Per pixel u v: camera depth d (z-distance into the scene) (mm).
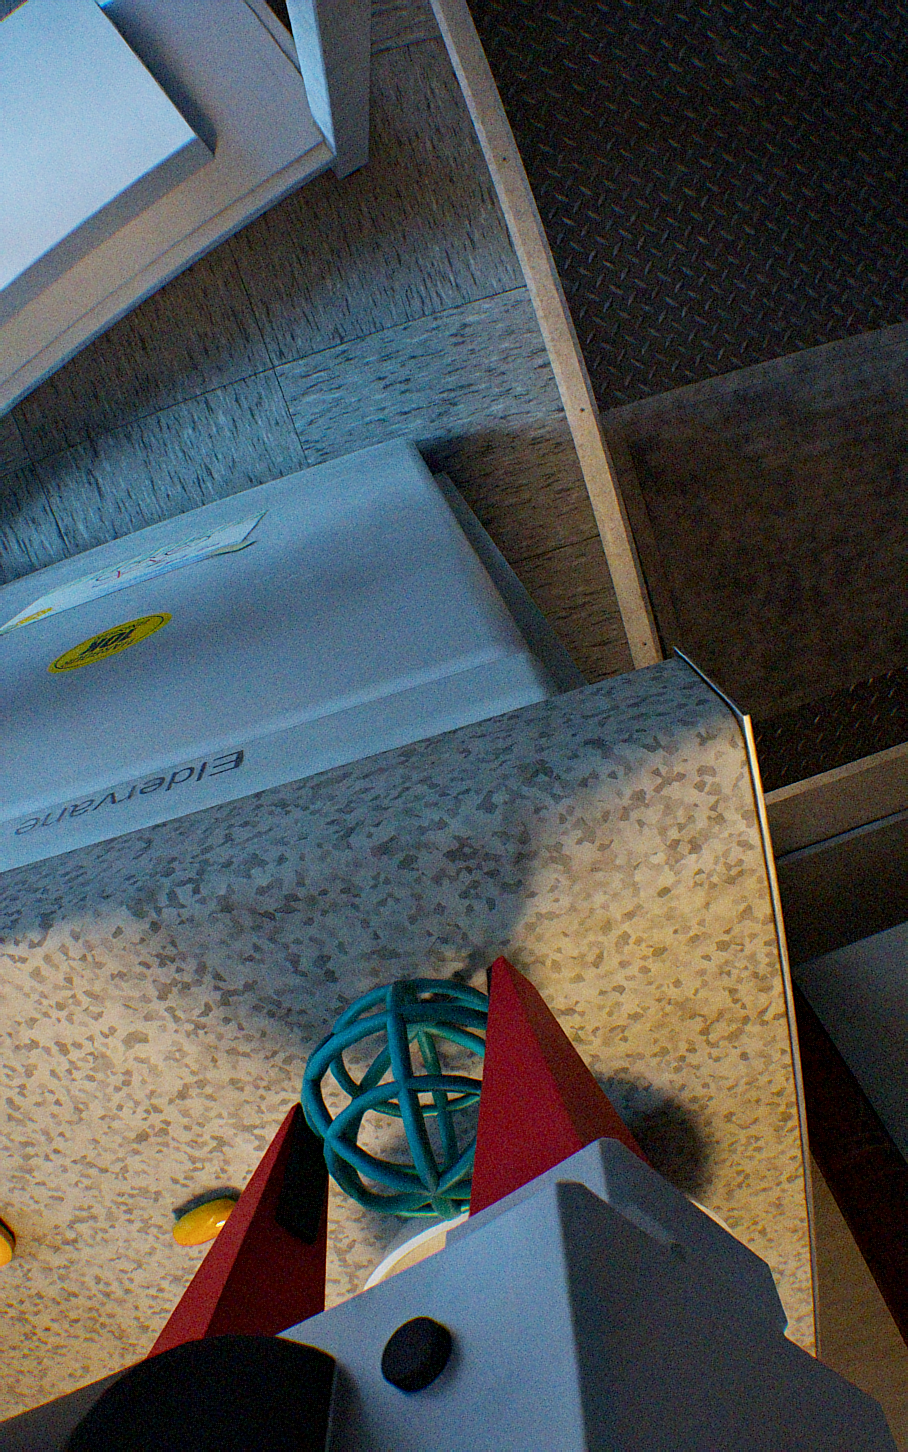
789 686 1150
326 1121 146
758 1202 215
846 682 1157
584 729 177
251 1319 120
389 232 932
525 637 444
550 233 940
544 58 865
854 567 1095
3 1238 199
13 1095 186
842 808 1227
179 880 173
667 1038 189
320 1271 139
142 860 186
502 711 232
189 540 739
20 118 649
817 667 1143
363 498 631
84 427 988
